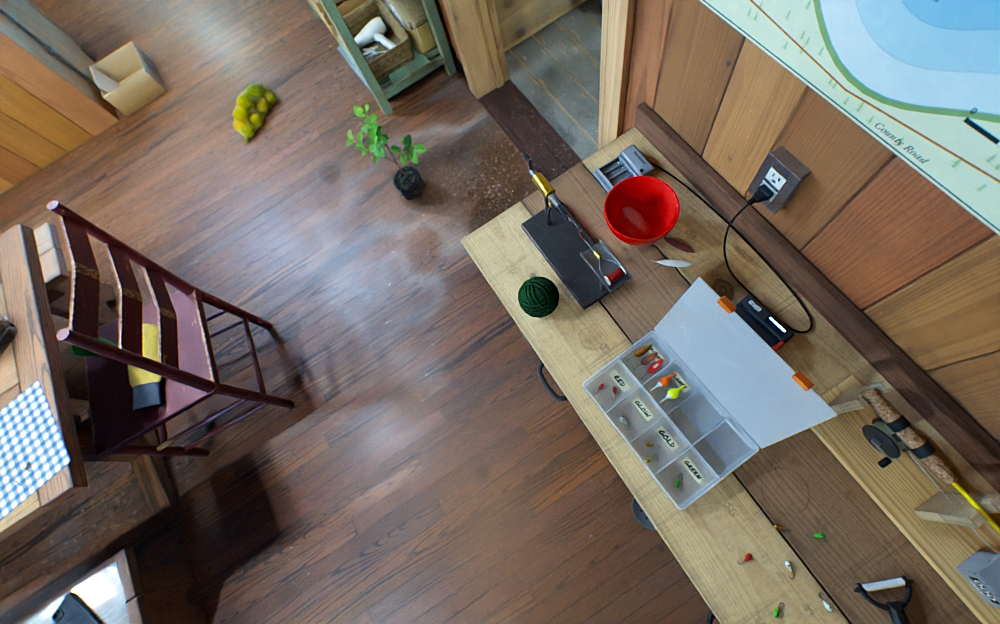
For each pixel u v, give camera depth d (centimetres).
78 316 110.9
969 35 47.7
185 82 274.8
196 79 273.9
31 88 239.8
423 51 228.2
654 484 87.1
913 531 76.8
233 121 257.2
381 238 215.3
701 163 99.4
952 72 50.8
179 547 184.1
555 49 234.5
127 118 273.1
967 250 61.7
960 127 53.2
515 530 165.2
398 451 181.6
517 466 172.2
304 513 180.0
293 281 215.9
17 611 186.8
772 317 90.9
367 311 204.1
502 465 173.3
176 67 280.6
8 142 252.5
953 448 80.9
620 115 118.0
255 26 280.5
